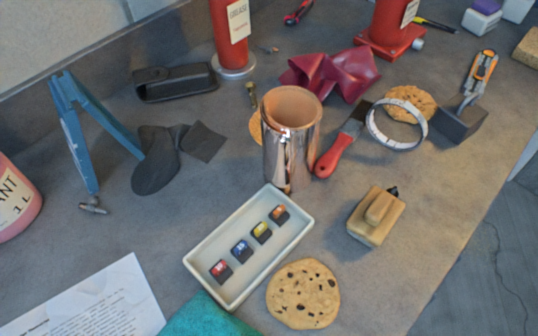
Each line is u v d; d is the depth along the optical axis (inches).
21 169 21.39
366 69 25.83
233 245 18.38
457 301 50.63
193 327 14.92
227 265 17.28
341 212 19.72
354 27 30.34
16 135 21.40
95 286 17.22
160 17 24.61
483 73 25.68
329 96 25.29
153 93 24.33
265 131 16.53
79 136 17.19
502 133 23.26
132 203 20.03
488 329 48.18
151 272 17.69
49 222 19.27
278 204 19.29
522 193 61.50
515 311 49.56
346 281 17.46
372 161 21.84
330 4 32.51
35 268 17.68
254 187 20.68
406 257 18.20
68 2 20.09
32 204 18.85
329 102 24.93
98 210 19.40
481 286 51.86
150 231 19.01
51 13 19.72
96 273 17.61
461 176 21.20
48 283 17.24
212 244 18.40
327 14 31.52
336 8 32.11
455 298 50.89
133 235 18.87
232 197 20.27
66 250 18.31
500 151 22.35
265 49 28.50
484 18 28.48
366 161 21.84
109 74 24.16
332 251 18.37
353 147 22.50
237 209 19.81
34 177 21.04
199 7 26.64
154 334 15.96
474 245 55.78
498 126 23.63
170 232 18.98
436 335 47.91
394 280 17.50
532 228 57.42
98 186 20.20
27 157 21.95
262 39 29.29
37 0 18.80
